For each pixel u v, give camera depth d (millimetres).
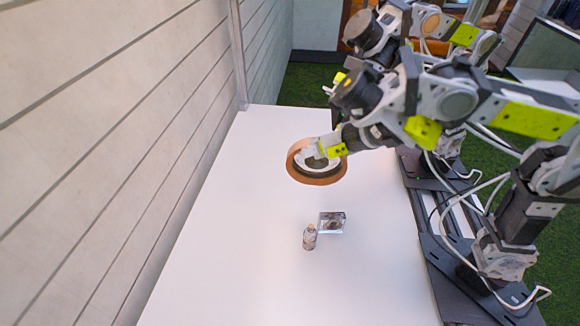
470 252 624
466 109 325
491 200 518
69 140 438
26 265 387
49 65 394
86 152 473
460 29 532
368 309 629
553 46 3086
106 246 543
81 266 485
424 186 866
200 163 979
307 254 731
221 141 1189
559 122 317
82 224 479
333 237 769
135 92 589
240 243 755
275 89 2681
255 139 1105
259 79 1875
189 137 871
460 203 853
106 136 516
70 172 445
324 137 467
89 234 497
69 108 433
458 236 742
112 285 571
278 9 2420
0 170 343
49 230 417
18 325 383
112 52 512
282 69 3089
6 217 355
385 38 501
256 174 956
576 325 1297
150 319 613
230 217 820
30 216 386
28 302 395
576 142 328
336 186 914
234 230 786
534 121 322
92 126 481
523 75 2797
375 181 931
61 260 443
